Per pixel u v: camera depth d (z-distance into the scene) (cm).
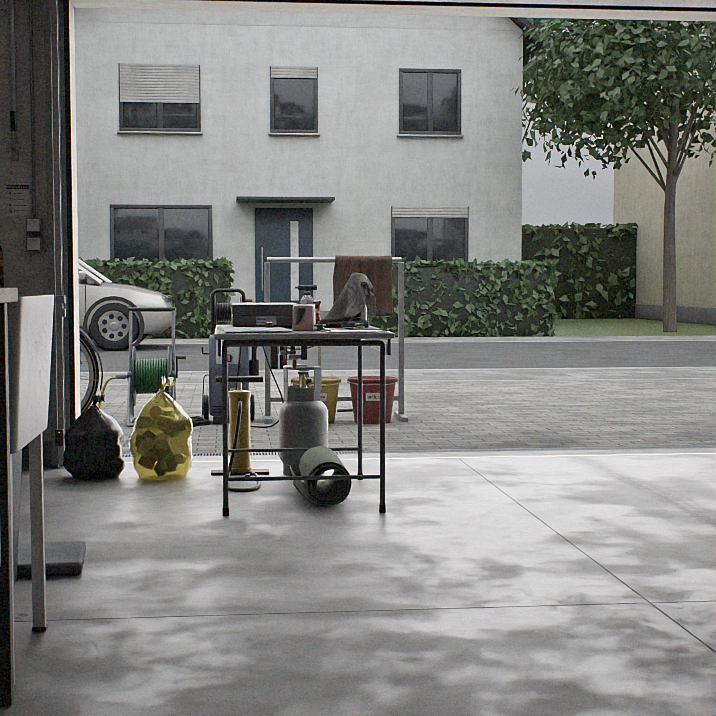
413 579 382.0
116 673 290.7
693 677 287.3
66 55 608.0
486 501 517.7
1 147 608.3
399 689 278.9
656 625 330.8
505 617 338.6
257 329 483.4
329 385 794.8
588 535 448.1
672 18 659.1
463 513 490.9
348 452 673.1
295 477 488.2
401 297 826.4
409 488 550.6
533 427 781.4
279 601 355.9
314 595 362.6
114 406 917.2
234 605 351.5
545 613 342.7
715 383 1119.1
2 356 264.2
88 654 305.5
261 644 313.7
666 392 1028.3
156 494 535.9
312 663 298.0
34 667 295.4
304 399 583.5
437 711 264.6
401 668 294.0
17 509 375.3
